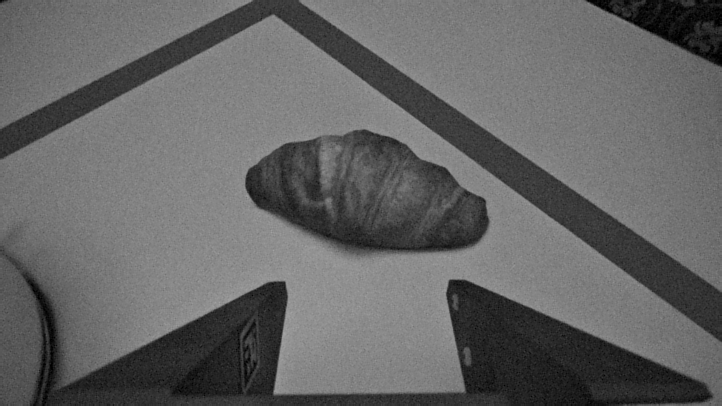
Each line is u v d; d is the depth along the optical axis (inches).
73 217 10.03
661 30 13.77
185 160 10.96
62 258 9.46
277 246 9.67
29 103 11.98
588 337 3.37
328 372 8.24
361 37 13.67
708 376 8.27
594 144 11.37
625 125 11.75
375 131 11.54
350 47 13.38
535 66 13.01
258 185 9.61
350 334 8.63
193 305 8.92
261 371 4.63
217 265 9.41
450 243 9.22
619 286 9.24
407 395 2.24
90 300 8.96
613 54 13.34
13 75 12.58
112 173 10.72
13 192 10.38
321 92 12.32
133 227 9.90
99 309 8.86
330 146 9.08
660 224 10.07
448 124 11.69
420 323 8.77
